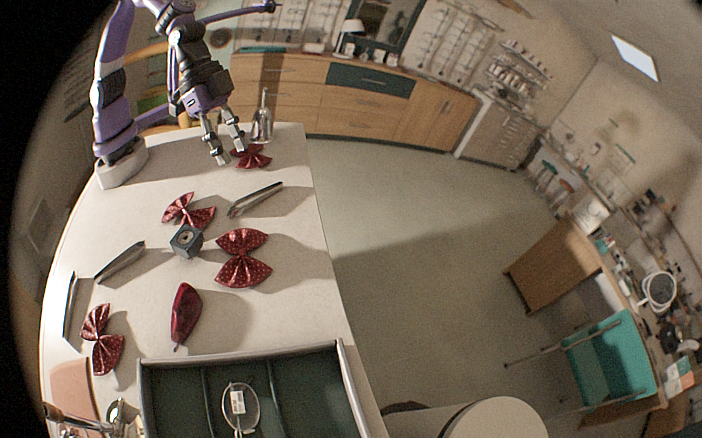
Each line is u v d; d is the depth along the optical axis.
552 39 1.809
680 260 1.810
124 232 0.216
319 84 1.540
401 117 2.108
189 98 0.179
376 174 2.017
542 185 3.691
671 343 0.938
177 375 0.175
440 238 1.829
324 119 1.844
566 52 1.990
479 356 1.356
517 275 1.759
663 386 0.769
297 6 1.003
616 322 0.752
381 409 0.996
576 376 0.952
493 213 2.392
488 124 2.473
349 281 1.333
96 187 0.202
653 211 2.111
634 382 0.642
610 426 1.358
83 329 0.111
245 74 1.185
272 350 0.223
